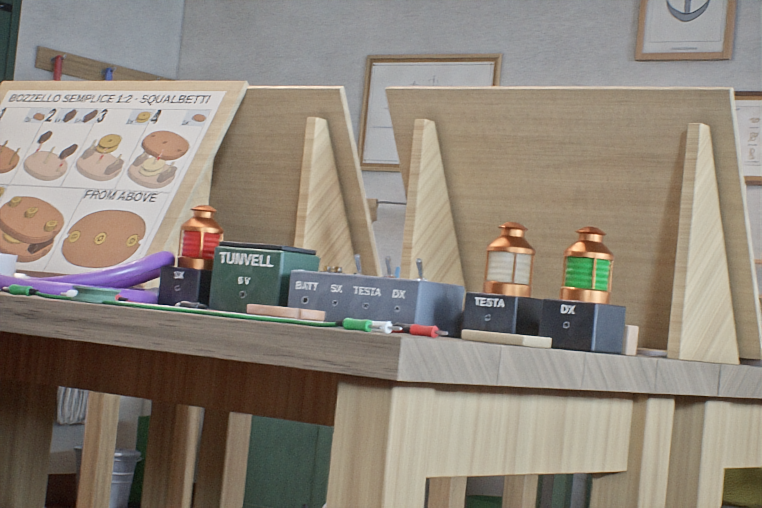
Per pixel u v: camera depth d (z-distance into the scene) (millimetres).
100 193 2261
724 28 5537
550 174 2067
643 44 5701
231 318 1477
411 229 2106
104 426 4493
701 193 1903
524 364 1516
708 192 1918
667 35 5653
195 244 1965
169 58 6898
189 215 2259
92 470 4488
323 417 2043
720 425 1926
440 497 3856
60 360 2307
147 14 6783
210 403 2147
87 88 2410
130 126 2312
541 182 2079
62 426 6528
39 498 2551
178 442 2972
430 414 1453
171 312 1507
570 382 1584
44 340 2329
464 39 6142
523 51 5993
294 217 2335
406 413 1424
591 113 2000
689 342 1899
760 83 5466
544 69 5936
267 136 2306
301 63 6568
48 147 2374
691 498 1897
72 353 2296
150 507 2975
